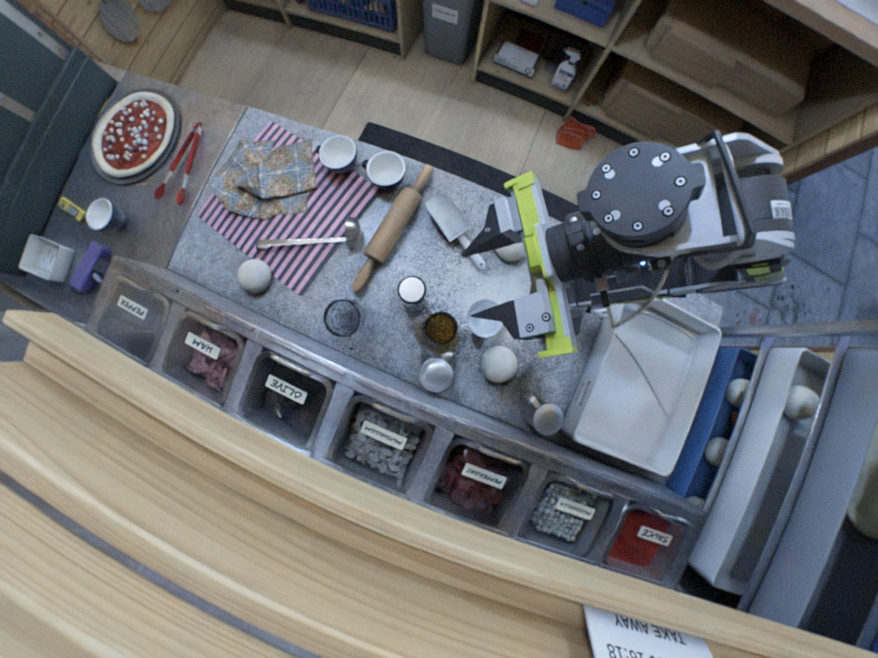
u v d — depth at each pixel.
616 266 0.242
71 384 0.130
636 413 0.728
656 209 0.161
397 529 0.113
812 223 1.664
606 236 0.213
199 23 1.645
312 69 1.713
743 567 0.616
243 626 0.272
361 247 0.753
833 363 0.488
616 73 1.483
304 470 0.122
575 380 0.738
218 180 0.753
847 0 0.731
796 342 1.631
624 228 0.173
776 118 1.149
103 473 0.099
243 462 0.114
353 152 0.732
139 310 0.574
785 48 1.036
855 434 0.428
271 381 0.567
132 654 0.063
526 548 0.129
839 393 0.473
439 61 1.711
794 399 0.597
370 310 0.747
